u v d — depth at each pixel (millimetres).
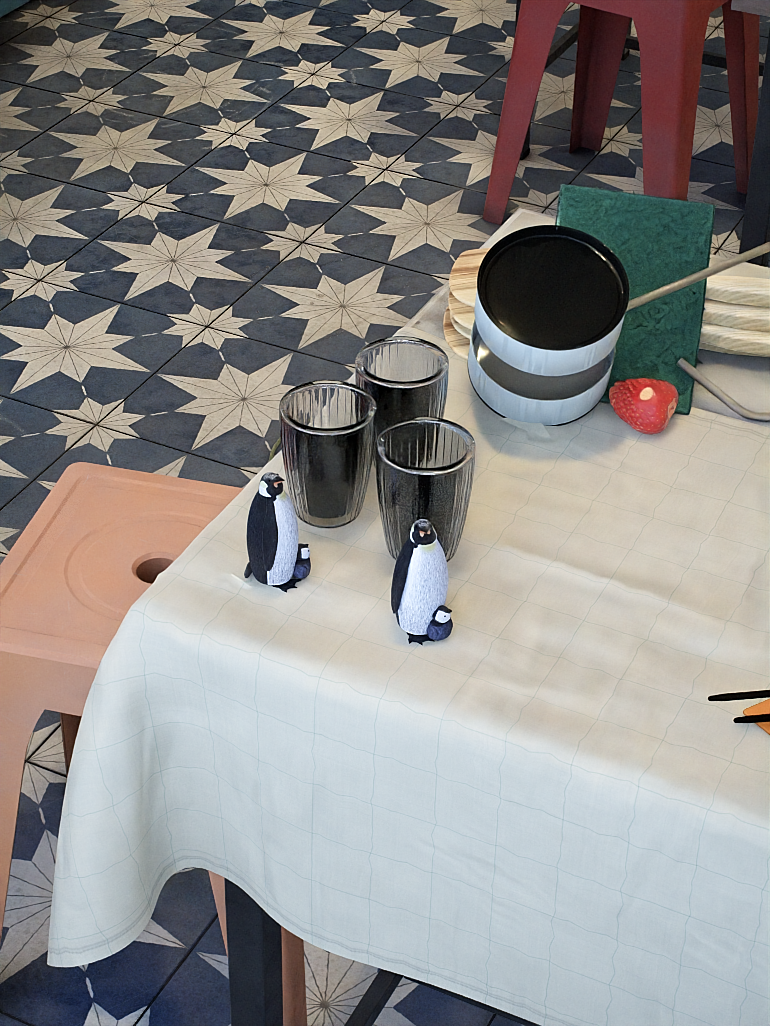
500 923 1168
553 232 1312
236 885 1334
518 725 1094
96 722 1200
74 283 2995
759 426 1351
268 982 1390
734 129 3230
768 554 1231
